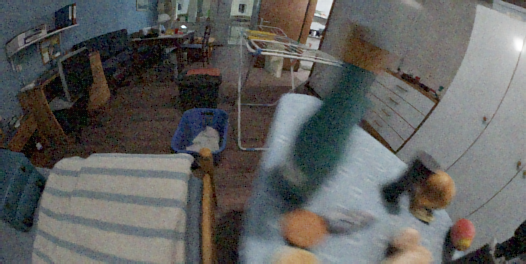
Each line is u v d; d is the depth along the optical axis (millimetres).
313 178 139
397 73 1682
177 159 612
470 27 557
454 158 831
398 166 258
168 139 1376
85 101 1329
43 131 851
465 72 648
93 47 1515
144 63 2948
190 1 3584
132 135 1334
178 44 1927
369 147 290
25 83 546
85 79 1007
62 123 1085
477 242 369
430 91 1284
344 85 106
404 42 56
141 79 2166
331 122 117
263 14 2474
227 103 1979
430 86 1385
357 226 149
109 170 489
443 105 925
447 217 167
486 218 387
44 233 210
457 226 123
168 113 1668
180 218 447
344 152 123
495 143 446
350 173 231
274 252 136
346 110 112
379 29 58
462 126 760
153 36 1824
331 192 201
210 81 1418
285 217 168
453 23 764
